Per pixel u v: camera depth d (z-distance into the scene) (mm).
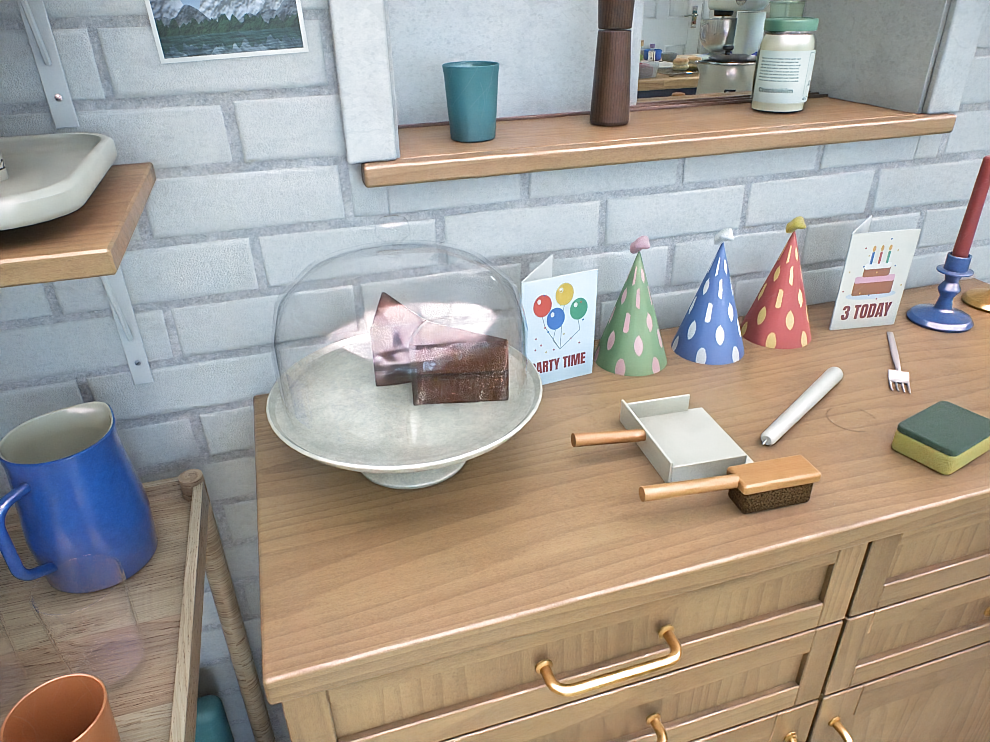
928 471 748
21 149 687
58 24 680
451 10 954
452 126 904
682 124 989
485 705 660
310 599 608
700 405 871
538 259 955
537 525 685
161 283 818
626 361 935
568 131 959
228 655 1109
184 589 738
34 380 827
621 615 660
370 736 632
